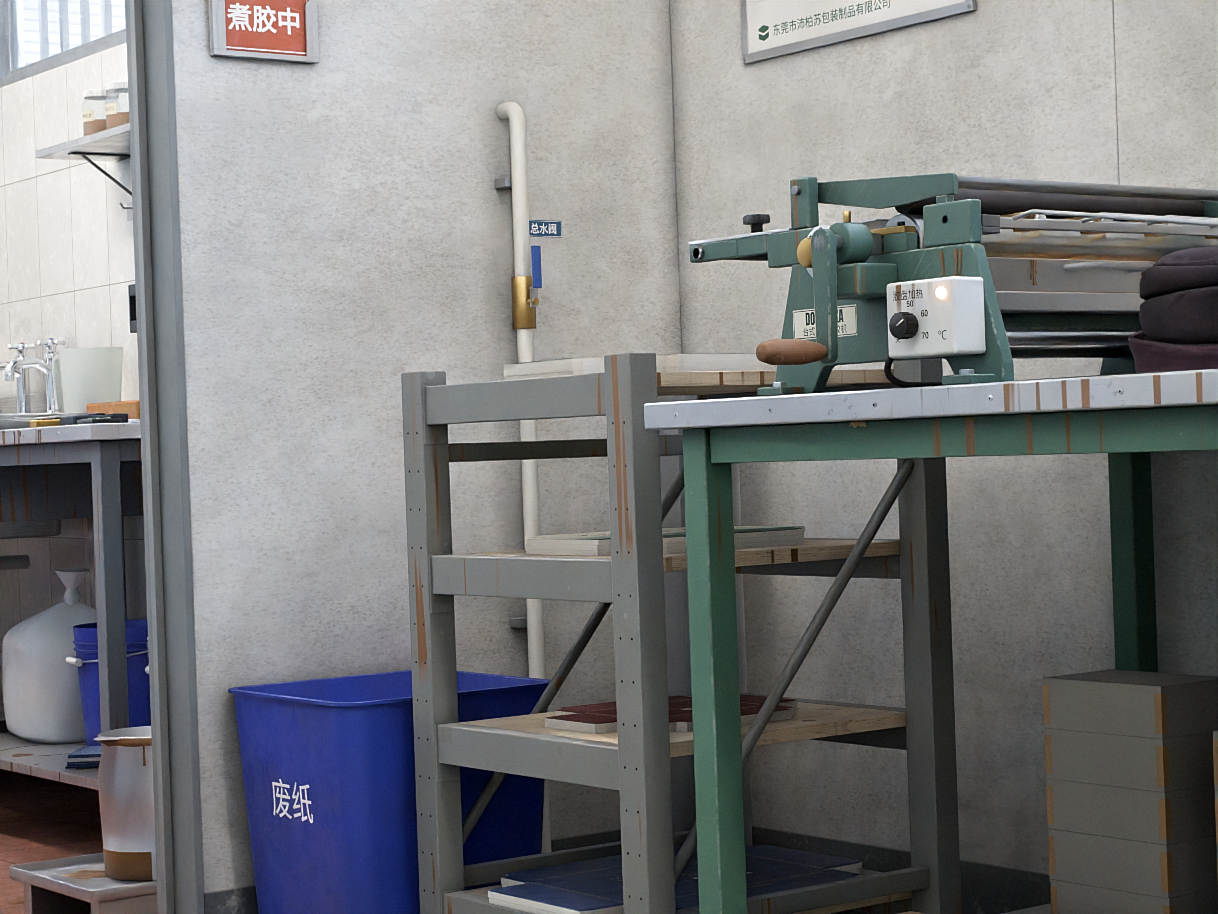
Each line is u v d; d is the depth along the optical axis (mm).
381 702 3160
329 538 3534
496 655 3706
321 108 3540
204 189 3423
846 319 2504
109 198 5653
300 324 3512
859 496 3603
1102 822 2793
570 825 3783
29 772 4804
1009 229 2539
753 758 3821
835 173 3624
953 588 3449
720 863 2665
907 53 3492
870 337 2476
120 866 4005
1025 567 3335
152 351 3442
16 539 6157
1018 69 3317
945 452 2370
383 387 3594
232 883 3429
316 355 3527
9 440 4653
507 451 3218
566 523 3789
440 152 3662
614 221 3857
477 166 3702
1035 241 2556
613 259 3854
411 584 3155
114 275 5644
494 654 3704
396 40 3619
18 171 6075
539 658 3691
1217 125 3046
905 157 3501
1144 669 3087
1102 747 2789
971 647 3424
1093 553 3234
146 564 3488
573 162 3811
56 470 5044
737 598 3689
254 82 3474
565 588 2884
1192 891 2742
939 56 3439
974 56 3384
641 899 2772
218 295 3433
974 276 2354
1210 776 2764
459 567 3070
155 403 3444
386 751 3177
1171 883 2721
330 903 3218
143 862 3992
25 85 6024
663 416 2671
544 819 3691
